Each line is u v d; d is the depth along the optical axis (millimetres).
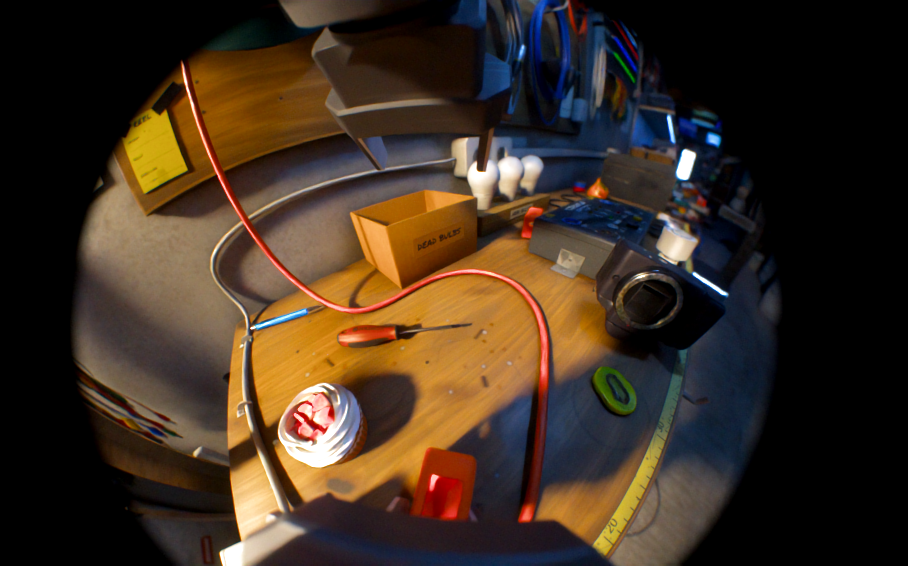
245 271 280
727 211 674
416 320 251
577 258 268
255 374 218
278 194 254
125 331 172
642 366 159
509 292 267
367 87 75
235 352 252
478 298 266
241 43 84
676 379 138
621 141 893
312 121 212
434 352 212
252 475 133
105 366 151
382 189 349
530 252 337
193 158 148
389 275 317
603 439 125
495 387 175
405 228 249
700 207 808
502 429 148
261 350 248
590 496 100
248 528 100
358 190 325
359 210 329
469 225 313
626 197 614
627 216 287
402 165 338
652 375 149
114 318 152
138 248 153
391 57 58
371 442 153
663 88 1050
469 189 467
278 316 300
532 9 200
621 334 178
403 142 317
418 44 51
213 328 283
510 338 212
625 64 468
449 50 54
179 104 97
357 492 126
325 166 272
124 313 164
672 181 439
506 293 266
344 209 330
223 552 58
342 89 76
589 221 271
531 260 319
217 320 283
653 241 340
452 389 180
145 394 223
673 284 124
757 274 1209
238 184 212
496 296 264
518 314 235
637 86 667
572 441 131
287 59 141
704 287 117
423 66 63
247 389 196
